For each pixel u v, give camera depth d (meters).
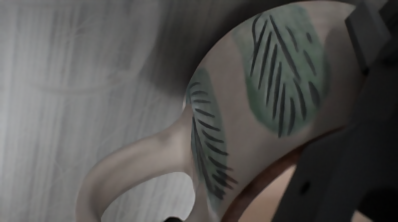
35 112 0.184
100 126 0.191
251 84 0.142
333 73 0.130
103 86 0.182
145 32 0.172
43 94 0.180
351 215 0.068
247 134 0.130
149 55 0.177
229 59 0.158
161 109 0.190
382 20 0.116
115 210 0.215
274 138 0.122
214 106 0.151
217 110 0.148
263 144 0.123
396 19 0.110
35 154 0.194
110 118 0.189
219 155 0.137
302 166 0.079
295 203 0.073
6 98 0.179
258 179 0.119
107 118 0.189
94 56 0.175
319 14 0.157
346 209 0.068
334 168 0.069
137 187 0.210
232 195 0.124
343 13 0.158
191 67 0.182
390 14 0.115
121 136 0.195
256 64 0.146
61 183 0.204
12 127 0.186
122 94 0.184
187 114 0.169
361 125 0.073
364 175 0.071
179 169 0.174
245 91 0.142
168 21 0.171
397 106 0.076
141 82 0.183
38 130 0.188
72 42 0.171
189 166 0.168
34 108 0.183
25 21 0.165
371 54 0.099
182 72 0.183
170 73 0.182
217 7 0.170
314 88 0.127
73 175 0.202
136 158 0.163
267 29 0.156
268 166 0.118
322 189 0.069
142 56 0.177
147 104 0.188
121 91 0.184
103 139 0.194
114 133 0.193
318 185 0.070
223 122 0.142
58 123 0.188
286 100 0.128
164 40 0.175
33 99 0.181
